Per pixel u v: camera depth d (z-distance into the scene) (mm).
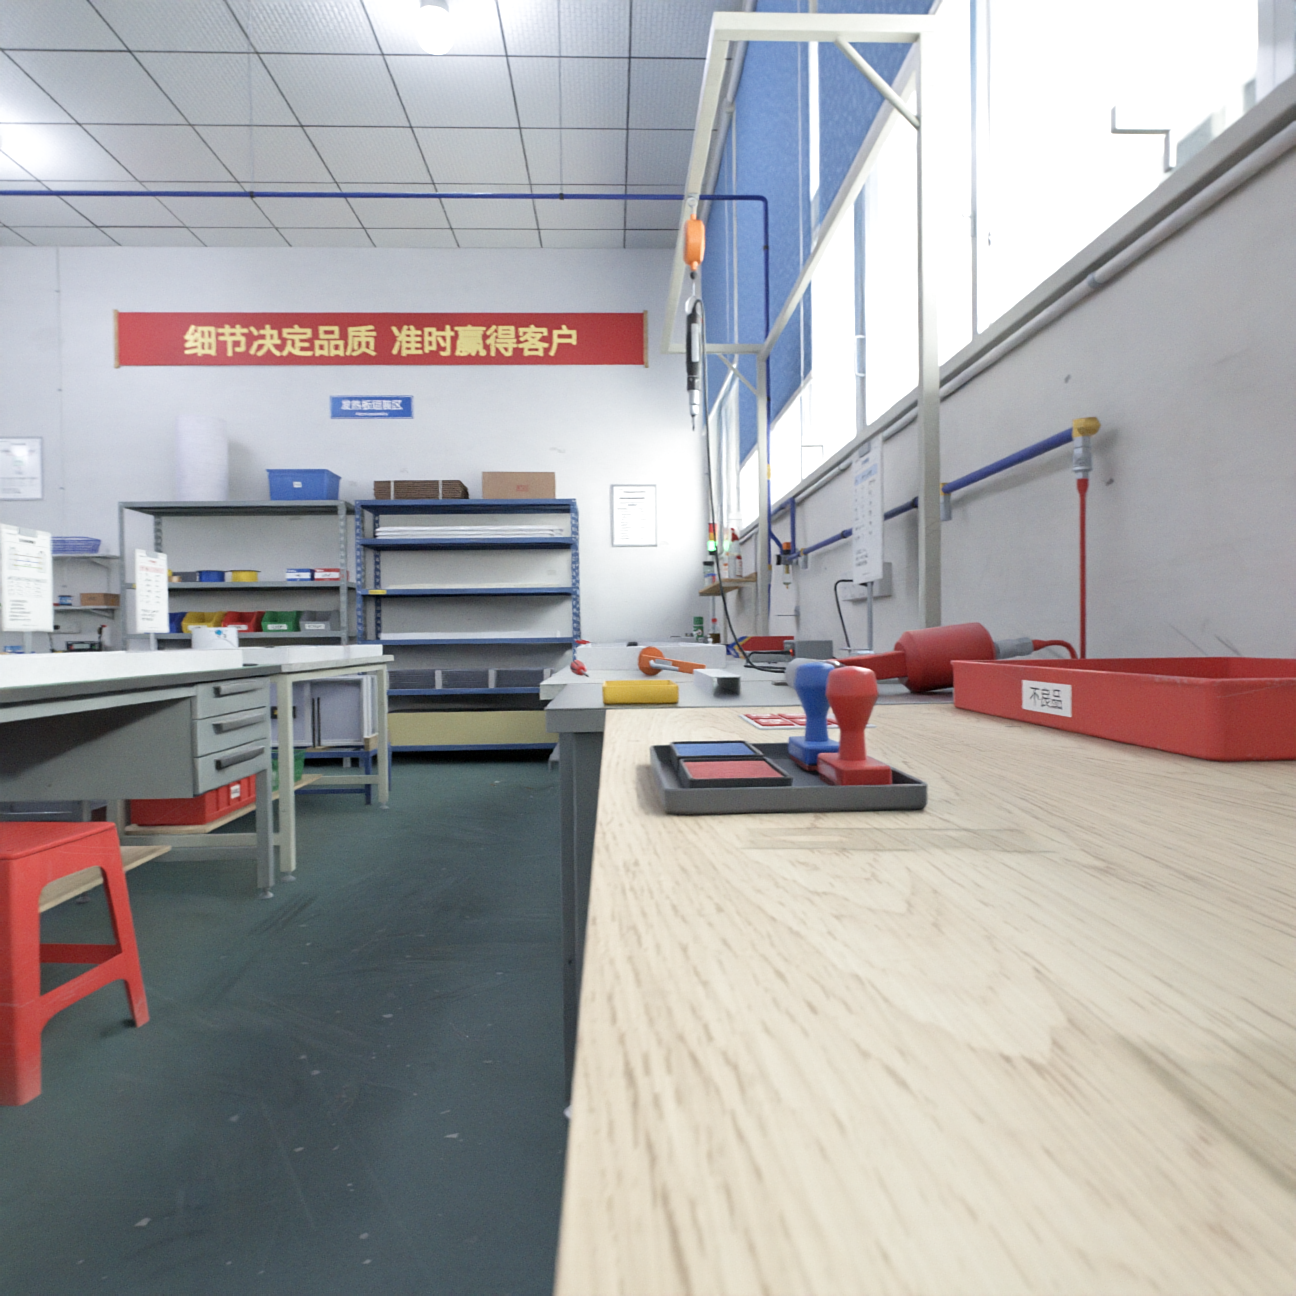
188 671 2346
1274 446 943
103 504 6238
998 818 371
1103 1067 159
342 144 4969
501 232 6074
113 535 6245
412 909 2760
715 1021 180
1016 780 465
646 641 3845
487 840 3688
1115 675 611
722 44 1556
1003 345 1541
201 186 5408
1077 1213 119
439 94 4523
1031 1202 122
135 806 3171
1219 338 1026
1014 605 1558
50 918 2718
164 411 6245
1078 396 1336
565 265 6340
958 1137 137
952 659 1136
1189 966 206
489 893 2922
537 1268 1182
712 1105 148
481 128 4831
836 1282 107
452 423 6326
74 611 6242
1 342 6193
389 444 6311
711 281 5590
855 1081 155
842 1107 147
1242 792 423
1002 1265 110
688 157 5153
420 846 3597
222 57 4216
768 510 3466
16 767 2401
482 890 2958
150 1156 1452
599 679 1625
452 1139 1490
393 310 6297
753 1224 118
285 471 5878
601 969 209
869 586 2016
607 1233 116
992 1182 126
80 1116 1577
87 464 6230
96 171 5220
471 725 5912
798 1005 187
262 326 6250
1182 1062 160
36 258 6193
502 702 6372
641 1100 150
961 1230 116
